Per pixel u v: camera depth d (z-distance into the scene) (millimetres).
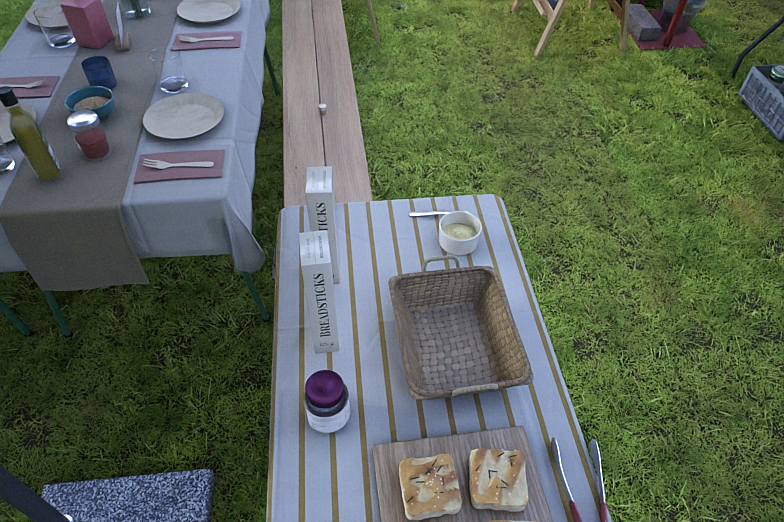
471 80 3032
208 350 1901
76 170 1341
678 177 2500
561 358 1900
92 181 1316
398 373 1022
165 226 1326
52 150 1388
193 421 1728
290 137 1936
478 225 1215
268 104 2859
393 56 3175
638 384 1846
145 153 1390
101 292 2055
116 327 1969
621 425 1758
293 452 924
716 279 2154
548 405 985
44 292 1749
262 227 2298
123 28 1792
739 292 2091
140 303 2039
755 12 3601
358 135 1949
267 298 2040
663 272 2143
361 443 936
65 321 1878
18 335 1918
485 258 1208
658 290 2111
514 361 978
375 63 3142
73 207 1259
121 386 1796
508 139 2704
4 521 1546
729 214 2376
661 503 1598
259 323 1990
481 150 2637
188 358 1893
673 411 1793
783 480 1646
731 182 2526
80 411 1762
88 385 1819
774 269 2170
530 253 2227
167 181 1323
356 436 944
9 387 1794
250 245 1413
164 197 1287
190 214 1310
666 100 2899
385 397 991
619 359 1914
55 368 1861
